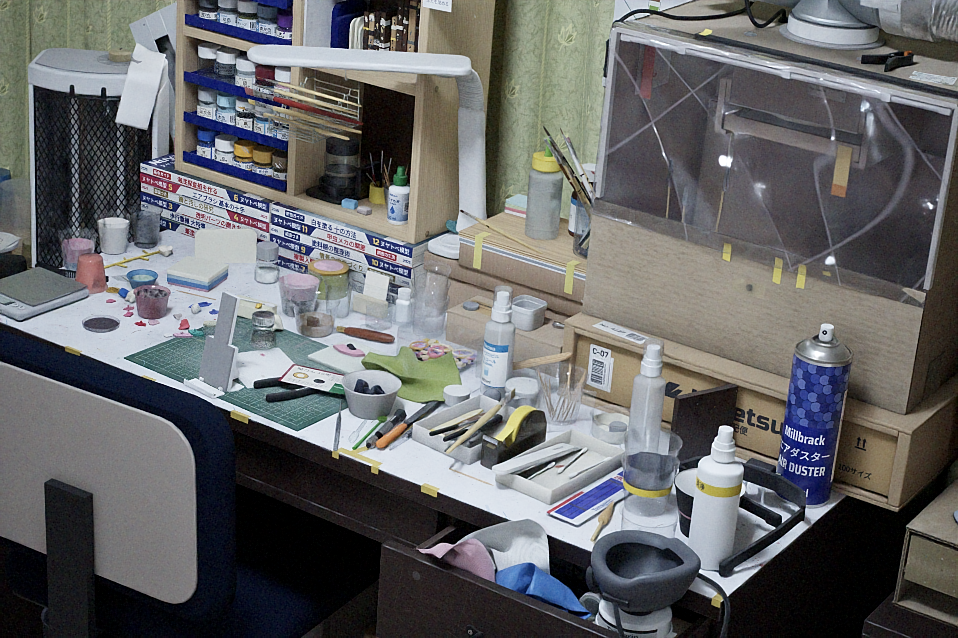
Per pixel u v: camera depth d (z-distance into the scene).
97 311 2.635
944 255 2.206
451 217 2.757
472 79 2.598
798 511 2.151
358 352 2.540
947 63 2.276
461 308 2.618
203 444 2.207
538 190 2.612
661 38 2.295
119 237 2.820
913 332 2.211
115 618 2.466
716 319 2.358
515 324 2.566
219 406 2.389
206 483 2.227
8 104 3.521
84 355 2.504
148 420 2.232
